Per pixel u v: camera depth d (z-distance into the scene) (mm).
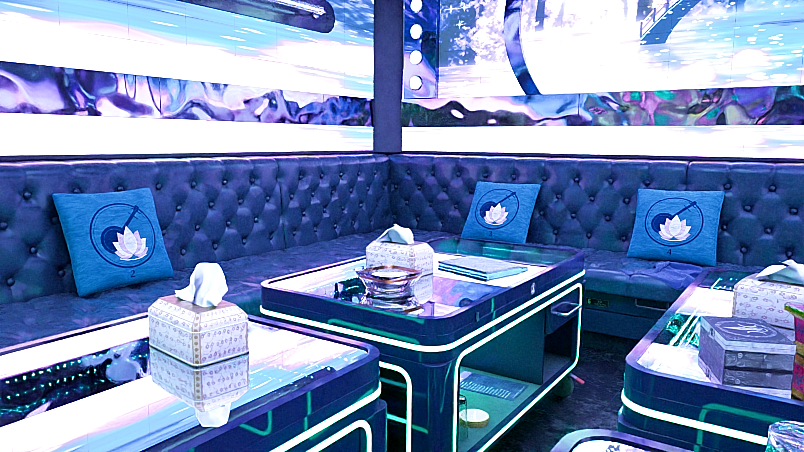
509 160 3921
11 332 1958
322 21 3908
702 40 3347
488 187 3887
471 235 3812
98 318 2121
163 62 3014
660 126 3517
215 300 1250
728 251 3219
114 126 2832
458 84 4222
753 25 3205
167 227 2923
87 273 2420
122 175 2724
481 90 4129
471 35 4125
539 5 3838
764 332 1267
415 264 1987
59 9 2585
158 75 2997
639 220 3321
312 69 3898
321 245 3618
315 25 3857
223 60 3314
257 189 3380
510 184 3837
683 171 3335
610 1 3595
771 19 3157
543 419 2309
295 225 3631
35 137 2550
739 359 1218
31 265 2404
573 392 2560
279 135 3709
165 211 2898
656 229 3232
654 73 3503
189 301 1333
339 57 4105
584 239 3654
